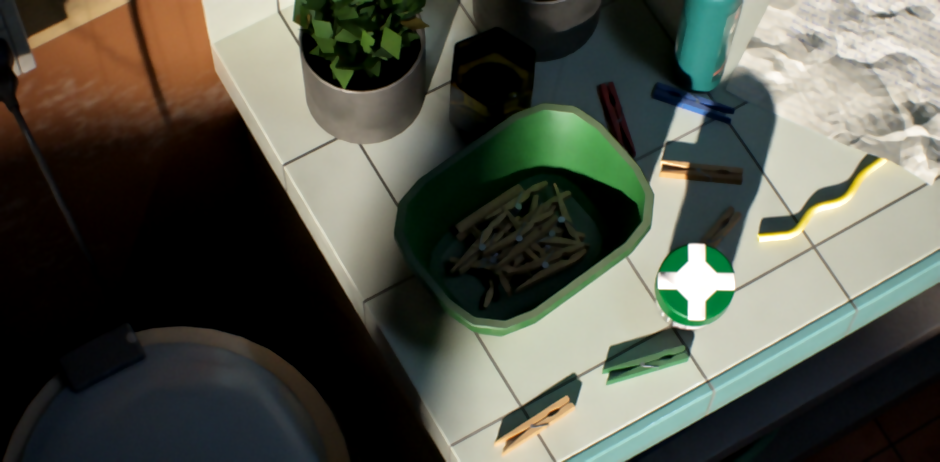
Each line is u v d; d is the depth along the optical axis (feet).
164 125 6.510
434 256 5.887
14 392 7.579
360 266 5.899
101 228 6.864
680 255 5.631
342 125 5.974
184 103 6.461
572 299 5.867
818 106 6.137
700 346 5.813
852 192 5.994
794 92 6.155
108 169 6.553
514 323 5.516
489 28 6.132
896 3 6.293
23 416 6.455
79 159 6.398
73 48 5.846
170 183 6.861
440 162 6.040
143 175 6.713
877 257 5.936
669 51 6.208
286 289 7.750
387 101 5.850
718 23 5.763
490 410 5.724
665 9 6.269
